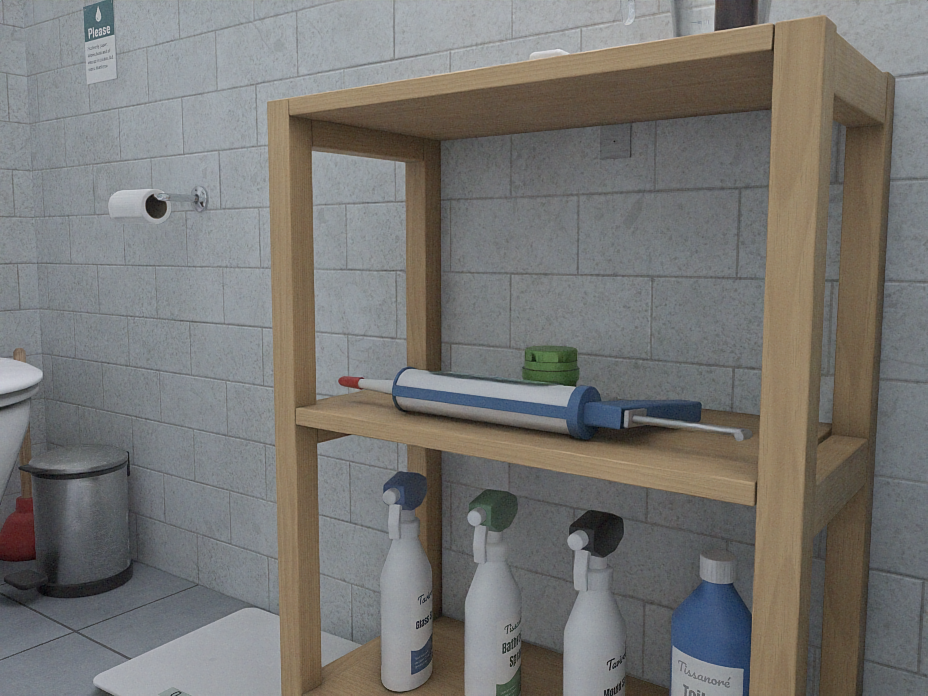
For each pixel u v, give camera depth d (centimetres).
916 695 86.1
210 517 154.8
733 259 93.4
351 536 133.2
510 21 107.8
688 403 86.8
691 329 97.0
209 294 149.3
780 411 64.2
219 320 148.3
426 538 118.9
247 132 139.6
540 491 111.2
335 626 137.2
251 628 135.3
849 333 83.4
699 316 96.3
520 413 82.6
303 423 96.3
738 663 78.0
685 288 97.0
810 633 91.9
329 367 132.9
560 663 108.4
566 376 89.6
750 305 92.7
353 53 124.1
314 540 101.0
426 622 102.6
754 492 66.1
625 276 101.3
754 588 66.7
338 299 130.4
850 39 84.5
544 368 89.6
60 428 184.5
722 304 94.6
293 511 98.7
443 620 120.9
